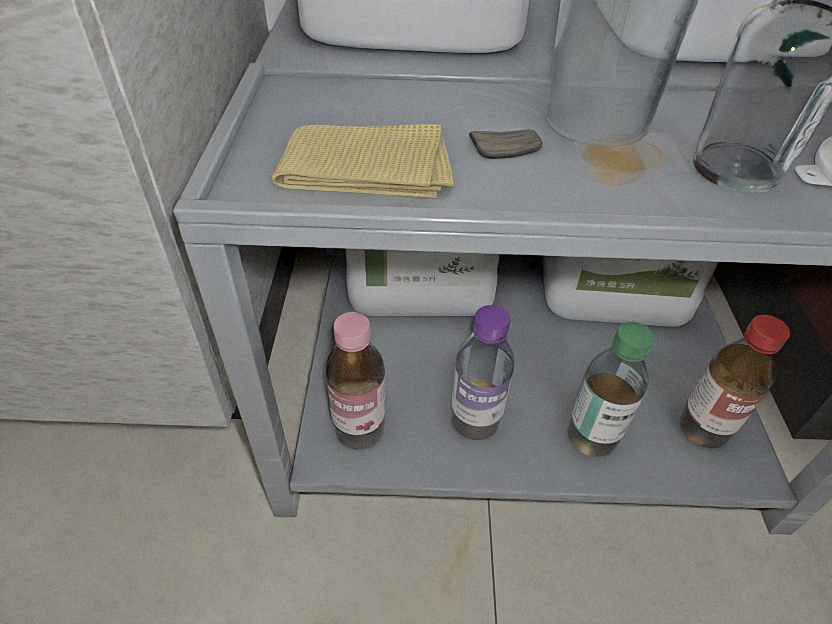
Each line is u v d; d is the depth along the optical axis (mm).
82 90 360
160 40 429
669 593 596
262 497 656
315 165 386
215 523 634
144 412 607
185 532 627
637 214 376
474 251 368
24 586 585
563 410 663
